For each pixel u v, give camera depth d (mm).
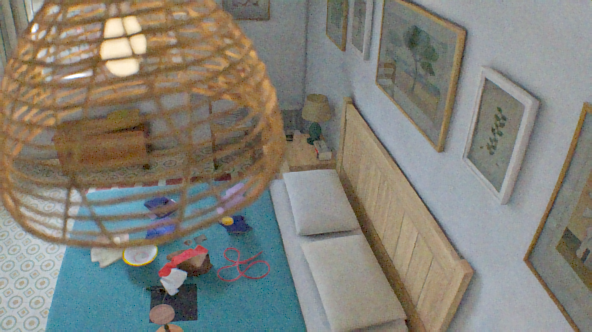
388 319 1944
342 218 2540
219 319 1988
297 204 2635
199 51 3998
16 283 2695
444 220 1816
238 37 464
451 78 1602
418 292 2004
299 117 4634
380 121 2484
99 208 2662
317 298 2142
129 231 381
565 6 971
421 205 1957
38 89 551
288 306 2082
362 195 2770
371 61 2531
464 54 1543
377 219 2526
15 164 4093
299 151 3424
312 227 2490
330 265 2175
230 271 2273
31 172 3980
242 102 434
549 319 1117
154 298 2065
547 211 1110
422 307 1962
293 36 4118
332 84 3419
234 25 491
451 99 1645
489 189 1405
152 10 378
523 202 1269
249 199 456
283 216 2707
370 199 2624
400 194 2146
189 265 2213
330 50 3384
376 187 2506
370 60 2545
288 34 4097
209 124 4450
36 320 2443
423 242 1934
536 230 1165
